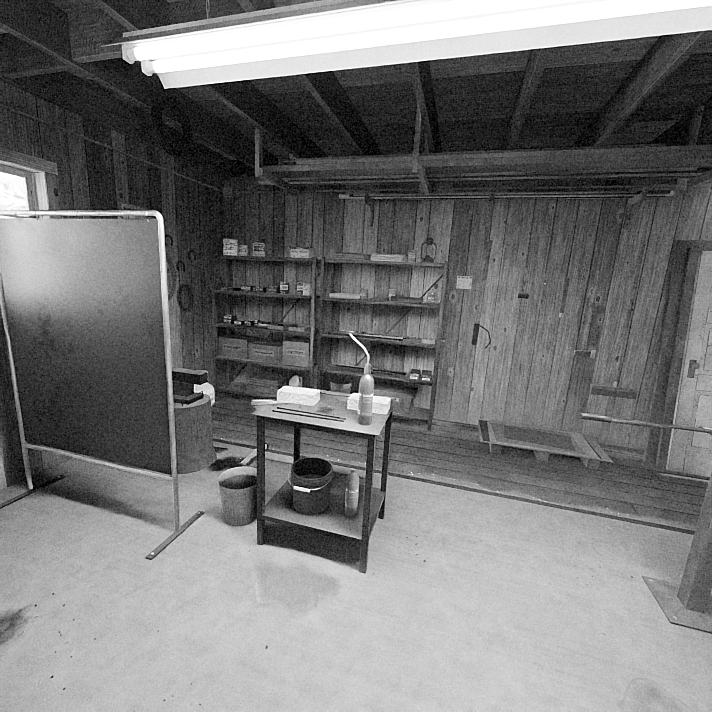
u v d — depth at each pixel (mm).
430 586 1916
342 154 4007
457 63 2245
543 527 2435
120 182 3150
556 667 1539
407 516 2477
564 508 2657
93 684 1389
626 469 3293
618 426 3741
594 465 3251
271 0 1643
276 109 2936
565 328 3711
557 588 1945
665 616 1809
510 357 3910
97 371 2139
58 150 2656
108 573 1894
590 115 2824
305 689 1409
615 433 3761
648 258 3409
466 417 4162
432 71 2343
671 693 1461
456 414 4188
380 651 1568
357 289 4243
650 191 3132
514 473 3120
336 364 4409
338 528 2020
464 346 4023
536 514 2571
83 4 1901
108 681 1402
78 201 2830
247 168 4371
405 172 2788
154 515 2357
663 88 2402
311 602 1786
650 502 2790
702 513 1796
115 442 2205
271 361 4338
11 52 2178
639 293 3479
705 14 1073
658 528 2486
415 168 2560
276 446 3389
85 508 2390
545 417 3923
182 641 1567
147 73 1514
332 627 1664
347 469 3046
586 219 3489
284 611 1731
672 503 2792
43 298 2153
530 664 1546
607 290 3548
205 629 1625
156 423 2085
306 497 2096
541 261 3661
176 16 1855
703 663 1587
